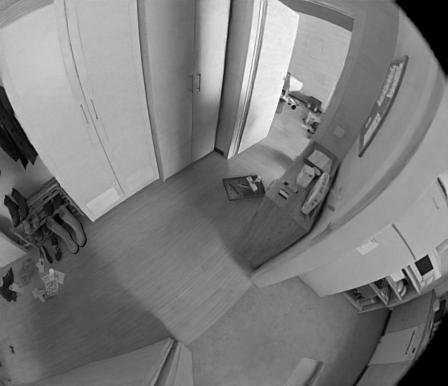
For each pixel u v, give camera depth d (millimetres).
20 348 564
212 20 865
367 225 351
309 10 1564
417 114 105
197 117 1584
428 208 207
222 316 1145
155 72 972
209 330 1074
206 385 756
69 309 1052
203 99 1466
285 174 921
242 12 837
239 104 1561
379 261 535
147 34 721
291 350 889
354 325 868
